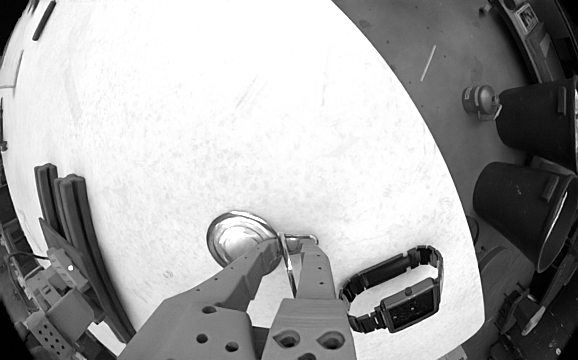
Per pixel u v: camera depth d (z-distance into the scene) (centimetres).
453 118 96.5
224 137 12.0
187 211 13.3
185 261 14.5
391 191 12.3
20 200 16.8
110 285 16.3
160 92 11.3
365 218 12.8
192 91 11.3
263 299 15.0
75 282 10.7
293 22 10.1
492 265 64.7
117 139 12.2
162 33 10.2
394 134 11.5
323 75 10.9
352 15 86.3
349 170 12.1
